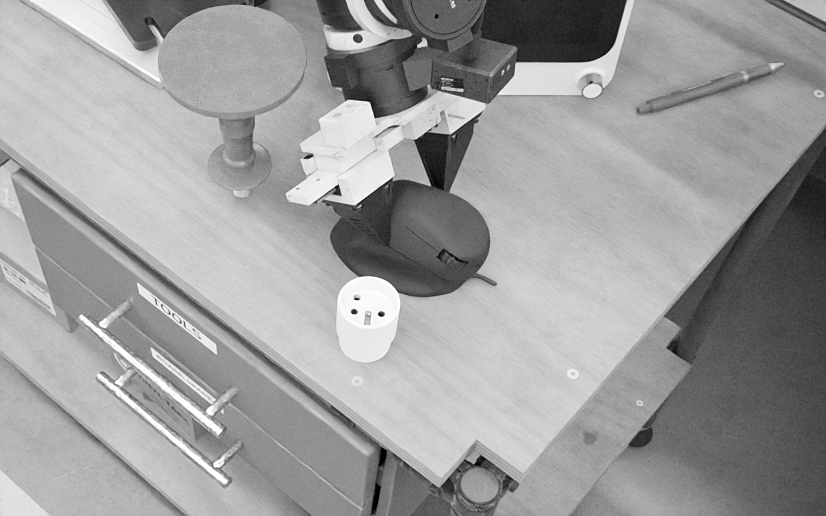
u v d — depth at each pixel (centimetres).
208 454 145.6
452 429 82.4
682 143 95.6
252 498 142.5
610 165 94.5
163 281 96.2
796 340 184.2
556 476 143.6
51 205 100.4
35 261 148.7
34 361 152.7
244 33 81.2
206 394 105.1
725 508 169.7
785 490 171.1
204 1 101.5
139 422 148.0
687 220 91.6
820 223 195.9
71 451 175.4
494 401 83.5
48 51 101.6
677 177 93.8
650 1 104.1
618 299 87.9
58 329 155.2
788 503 170.0
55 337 154.6
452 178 87.4
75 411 148.9
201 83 78.8
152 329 103.4
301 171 94.5
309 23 103.0
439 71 75.2
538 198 92.8
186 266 89.8
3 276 156.7
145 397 149.8
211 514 141.5
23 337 154.6
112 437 146.9
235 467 144.6
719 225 91.3
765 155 94.9
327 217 92.1
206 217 92.2
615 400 149.0
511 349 85.7
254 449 106.4
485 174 94.1
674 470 172.9
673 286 88.4
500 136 96.2
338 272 89.4
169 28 99.8
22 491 172.0
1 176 155.8
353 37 76.3
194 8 101.0
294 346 86.0
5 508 170.6
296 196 77.3
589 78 95.5
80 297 112.2
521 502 141.9
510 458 81.2
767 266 191.5
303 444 96.1
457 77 74.7
